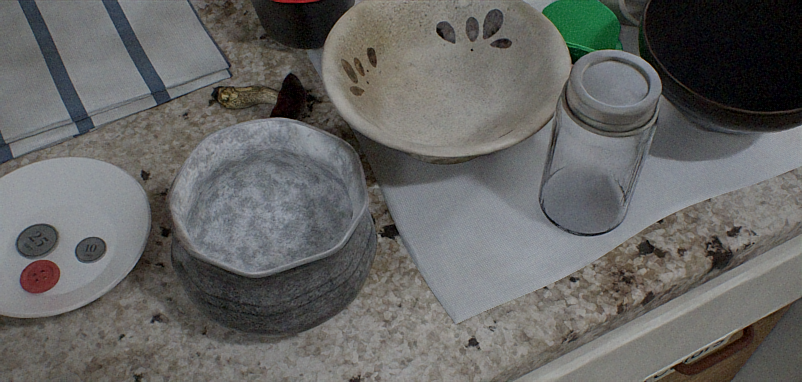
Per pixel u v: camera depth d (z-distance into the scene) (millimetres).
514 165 568
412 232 536
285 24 594
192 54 615
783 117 505
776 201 553
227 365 484
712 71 596
